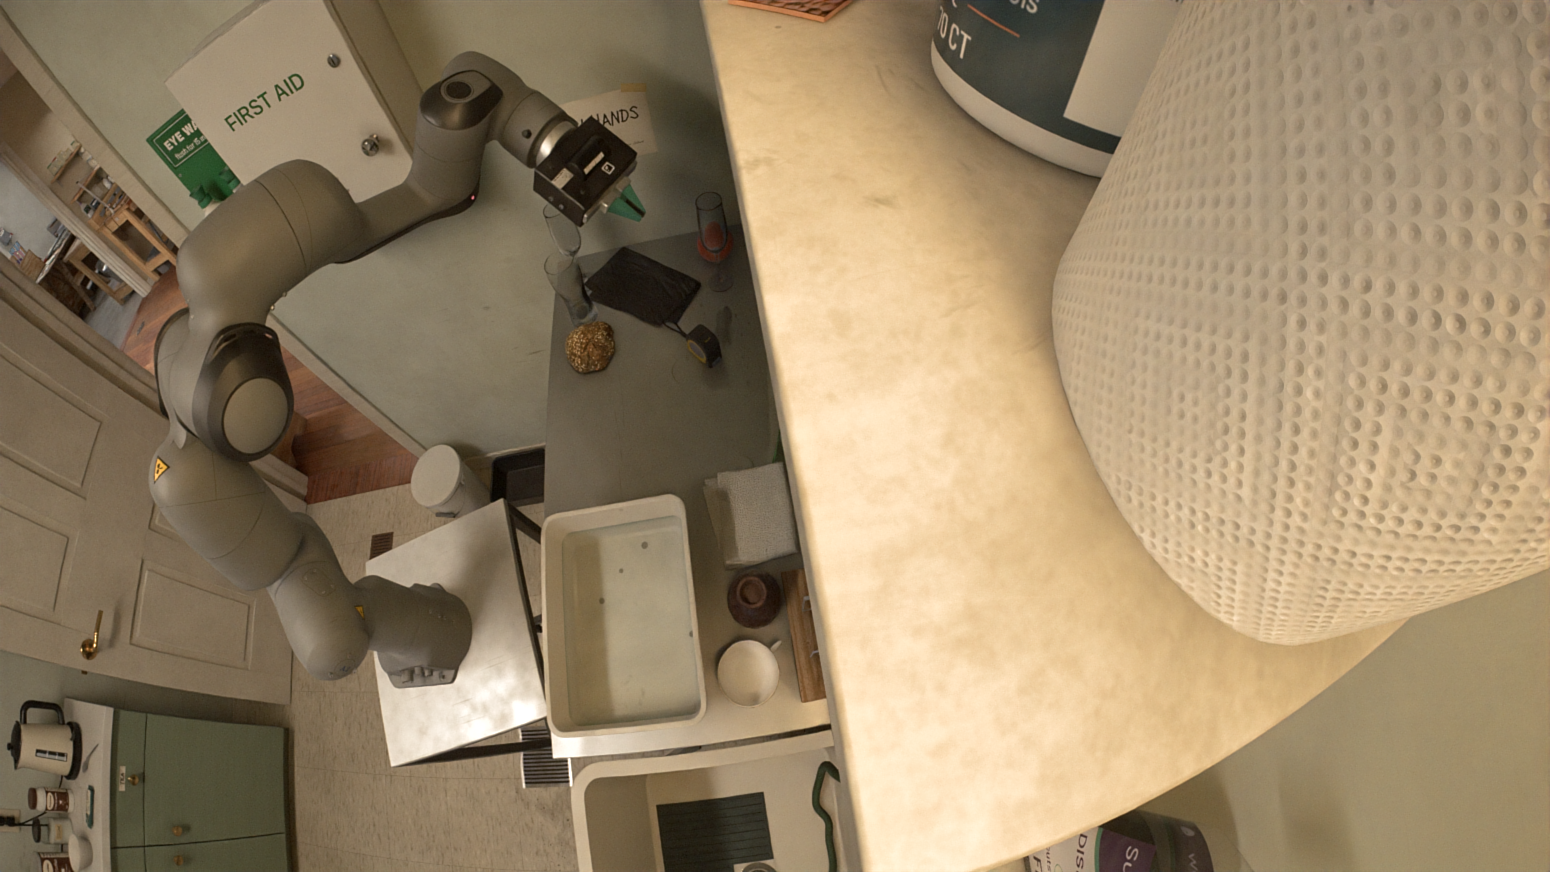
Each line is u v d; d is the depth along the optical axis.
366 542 1.860
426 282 1.121
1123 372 0.084
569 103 0.839
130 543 0.973
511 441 1.858
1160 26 0.087
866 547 0.095
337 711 1.573
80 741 0.659
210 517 0.337
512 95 0.543
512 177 0.946
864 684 0.085
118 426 0.967
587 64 0.781
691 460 0.942
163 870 0.729
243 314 0.324
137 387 1.068
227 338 0.303
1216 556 0.074
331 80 0.540
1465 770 0.061
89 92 0.379
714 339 0.973
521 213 1.031
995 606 0.089
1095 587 0.088
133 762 0.768
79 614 0.731
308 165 0.353
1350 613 0.056
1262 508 0.061
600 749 0.749
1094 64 0.104
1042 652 0.085
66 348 0.771
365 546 1.853
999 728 0.080
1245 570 0.069
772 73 0.162
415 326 1.237
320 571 0.524
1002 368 0.109
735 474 0.905
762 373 1.008
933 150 0.141
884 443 0.103
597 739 0.755
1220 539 0.072
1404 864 0.075
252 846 1.109
